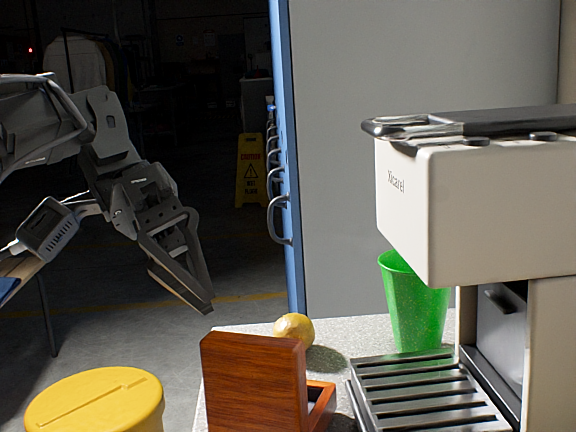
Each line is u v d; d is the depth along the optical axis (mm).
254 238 4218
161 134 9037
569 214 389
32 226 505
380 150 492
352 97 1051
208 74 16022
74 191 6270
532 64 1052
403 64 1041
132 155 549
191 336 2765
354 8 1013
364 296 1150
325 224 1109
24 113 489
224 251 3972
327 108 1054
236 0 15661
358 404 527
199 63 16026
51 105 529
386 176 479
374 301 1153
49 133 508
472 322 557
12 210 5575
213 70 16092
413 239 416
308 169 1080
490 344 517
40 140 508
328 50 1029
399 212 448
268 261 3723
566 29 1020
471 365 531
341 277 1137
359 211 1105
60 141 511
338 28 1020
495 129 403
